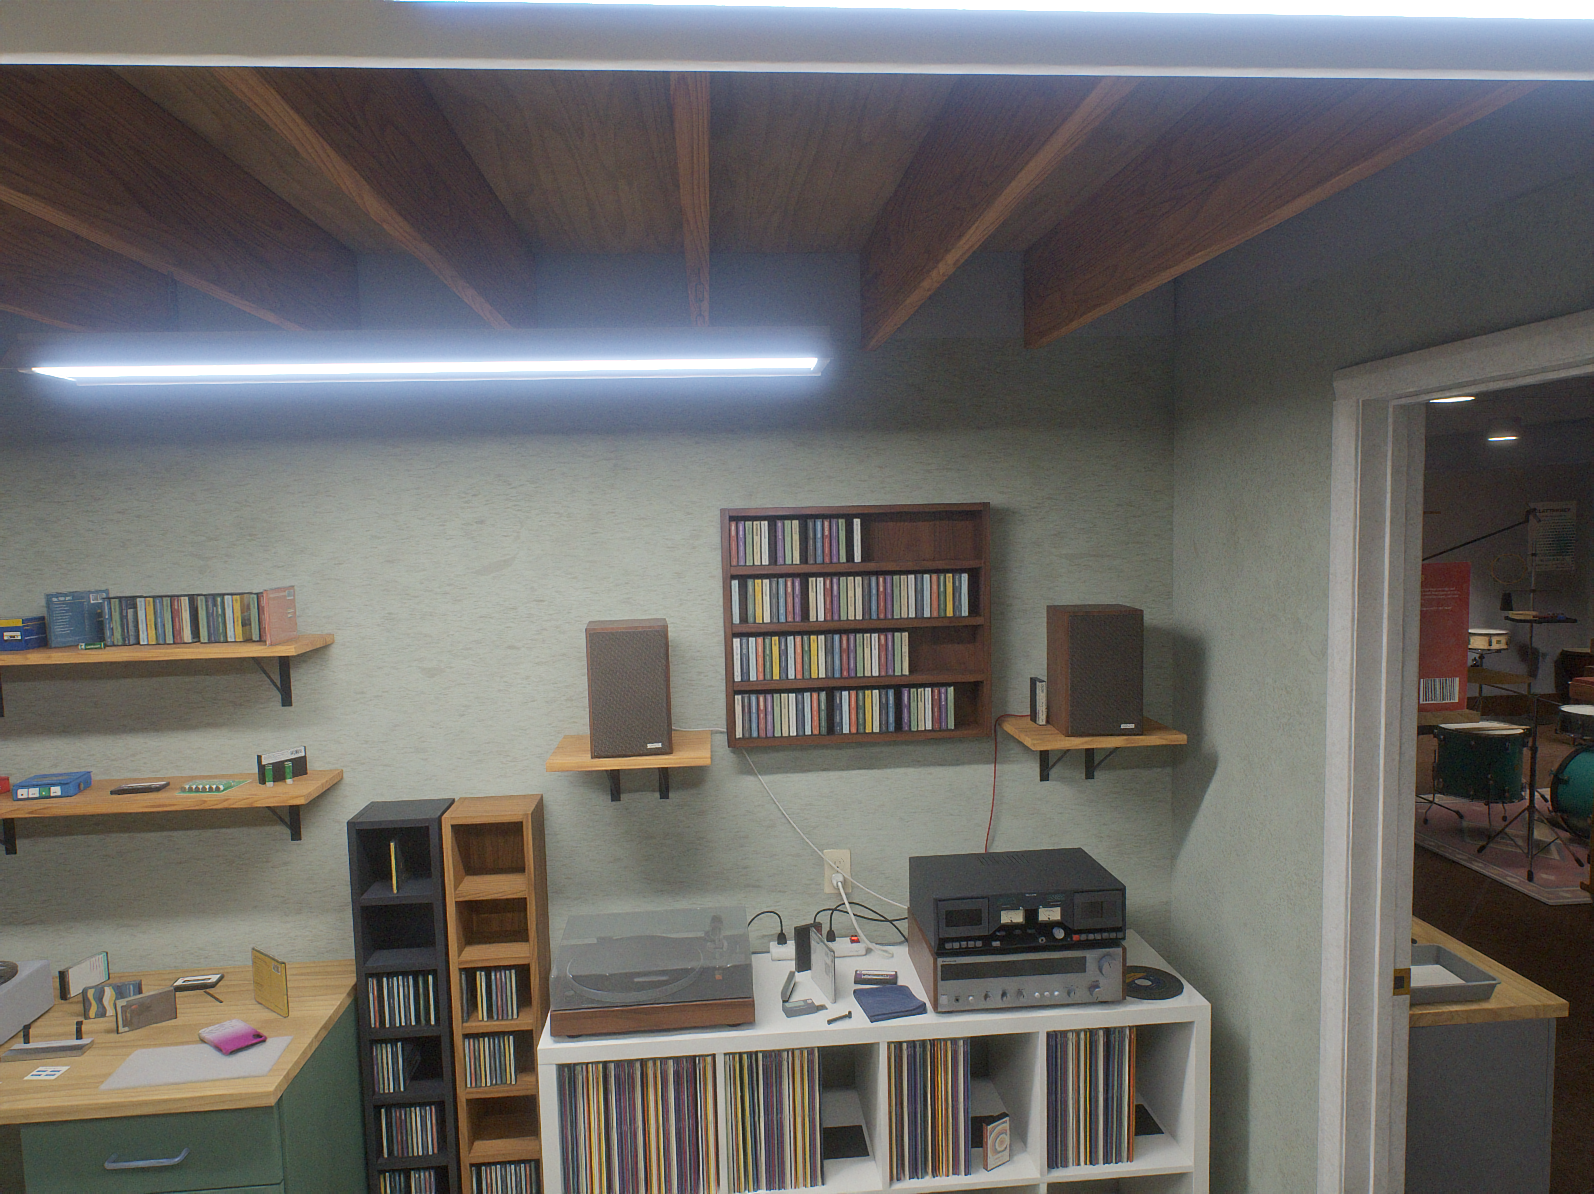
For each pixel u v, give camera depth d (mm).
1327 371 1940
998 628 2587
